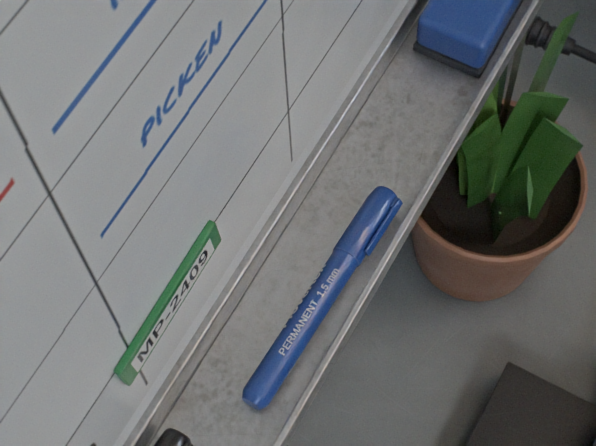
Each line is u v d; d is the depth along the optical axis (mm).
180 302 490
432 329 907
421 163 612
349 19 544
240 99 454
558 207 832
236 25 413
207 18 385
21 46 285
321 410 879
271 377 545
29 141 311
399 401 881
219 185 479
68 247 367
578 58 1021
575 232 943
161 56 365
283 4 449
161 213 431
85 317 409
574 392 881
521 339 902
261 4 426
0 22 271
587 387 883
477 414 875
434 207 840
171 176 423
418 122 624
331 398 883
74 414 445
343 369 894
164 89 380
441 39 621
